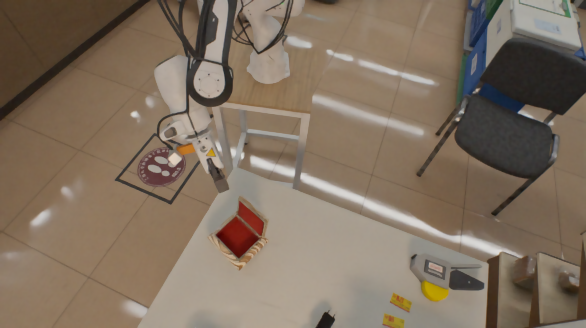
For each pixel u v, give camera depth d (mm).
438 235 1817
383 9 3129
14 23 1910
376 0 3217
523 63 1644
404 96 2446
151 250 1662
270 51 1189
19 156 1924
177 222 1758
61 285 1533
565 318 1197
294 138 1973
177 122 755
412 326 862
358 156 2095
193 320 836
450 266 923
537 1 1936
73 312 1471
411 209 1900
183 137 2088
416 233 1816
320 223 1016
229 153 1581
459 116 1694
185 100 743
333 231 1004
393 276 936
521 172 1568
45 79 2266
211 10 638
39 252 1613
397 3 3213
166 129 757
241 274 911
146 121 2143
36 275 1550
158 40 2632
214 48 651
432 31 2973
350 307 880
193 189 1880
